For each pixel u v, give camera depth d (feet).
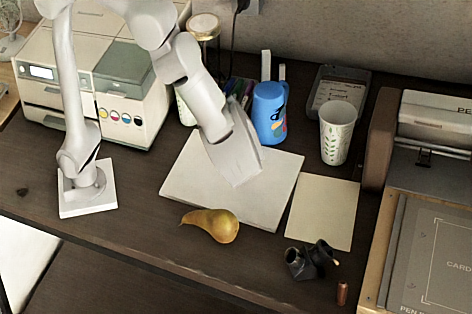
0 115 6.011
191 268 4.233
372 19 4.924
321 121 4.407
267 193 4.481
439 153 4.151
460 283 3.570
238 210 4.440
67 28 4.143
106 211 4.793
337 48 5.218
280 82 4.844
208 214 4.309
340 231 4.136
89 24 5.514
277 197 4.432
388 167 4.206
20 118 5.896
